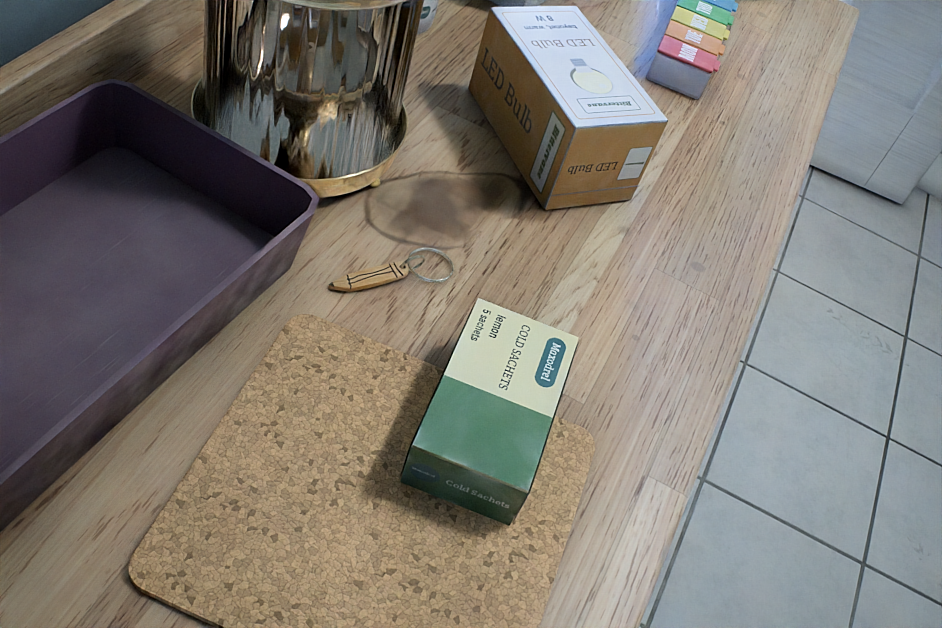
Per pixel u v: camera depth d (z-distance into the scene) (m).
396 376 0.427
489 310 0.425
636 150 0.518
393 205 0.508
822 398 1.697
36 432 0.368
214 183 0.470
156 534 0.352
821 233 2.030
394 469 0.395
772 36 0.743
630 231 0.538
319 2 0.401
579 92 0.507
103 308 0.416
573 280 0.501
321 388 0.414
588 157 0.507
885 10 1.881
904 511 1.563
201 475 0.373
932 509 1.580
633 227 0.541
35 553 0.339
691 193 0.575
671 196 0.569
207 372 0.411
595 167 0.517
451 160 0.544
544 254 0.509
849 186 2.181
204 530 0.358
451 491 0.383
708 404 0.464
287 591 0.349
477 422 0.383
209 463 0.377
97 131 0.473
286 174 0.447
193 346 0.406
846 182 2.189
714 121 0.636
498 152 0.559
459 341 0.409
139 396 0.385
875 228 2.092
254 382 0.408
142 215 0.458
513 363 0.408
